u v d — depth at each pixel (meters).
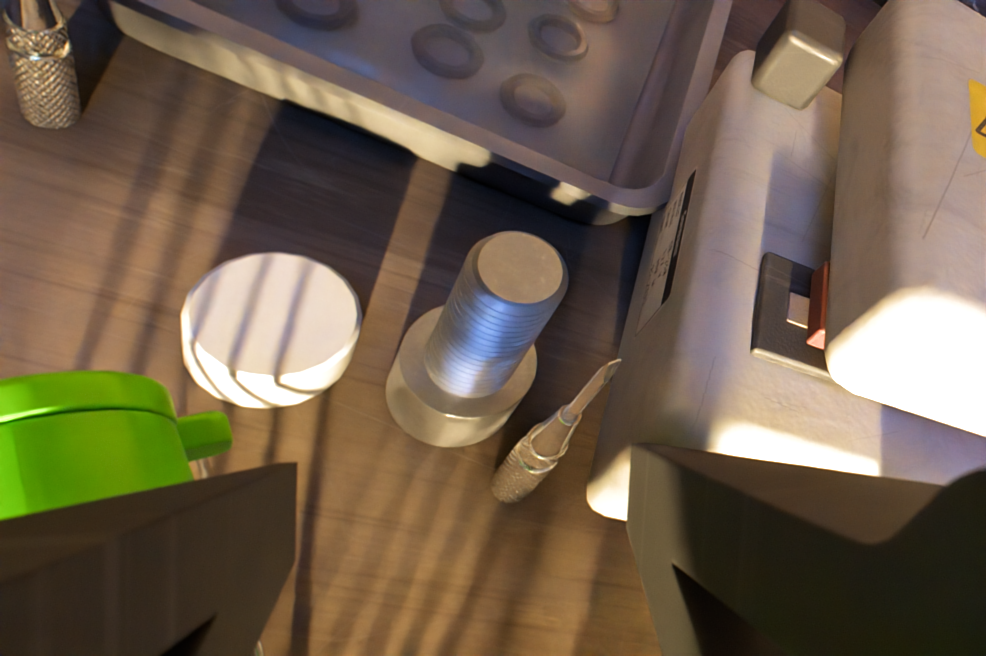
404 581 0.185
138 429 0.102
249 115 0.215
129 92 0.202
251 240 0.201
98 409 0.099
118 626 0.051
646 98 0.292
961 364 0.163
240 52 0.195
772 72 0.223
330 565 0.179
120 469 0.097
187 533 0.060
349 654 0.173
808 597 0.054
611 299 0.250
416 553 0.189
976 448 0.212
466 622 0.188
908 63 0.196
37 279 0.174
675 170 0.250
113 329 0.177
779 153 0.224
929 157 0.178
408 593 0.184
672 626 0.079
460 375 0.184
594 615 0.204
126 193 0.191
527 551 0.202
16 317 0.169
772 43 0.222
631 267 0.259
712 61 0.283
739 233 0.202
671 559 0.080
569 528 0.211
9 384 0.094
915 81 0.192
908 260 0.161
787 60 0.220
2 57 0.190
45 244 0.178
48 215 0.180
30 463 0.092
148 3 0.185
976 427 0.186
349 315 0.191
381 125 0.220
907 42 0.201
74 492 0.093
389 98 0.208
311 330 0.185
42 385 0.096
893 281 0.160
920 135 0.181
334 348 0.186
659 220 0.245
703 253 0.196
